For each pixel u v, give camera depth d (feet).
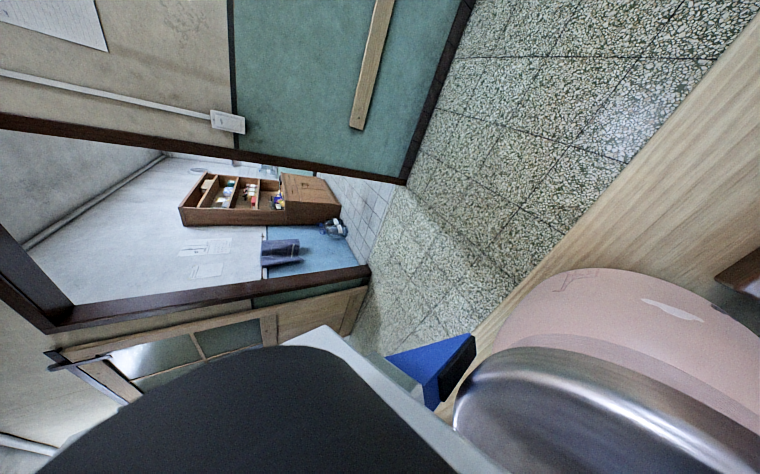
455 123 3.515
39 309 2.413
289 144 2.996
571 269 0.375
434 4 2.801
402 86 3.354
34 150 3.905
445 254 3.806
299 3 2.112
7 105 1.482
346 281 6.050
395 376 0.184
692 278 0.250
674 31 1.439
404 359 0.216
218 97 2.247
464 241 3.428
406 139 4.084
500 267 2.878
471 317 3.307
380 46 2.755
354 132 3.426
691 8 1.354
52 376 3.008
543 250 2.391
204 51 1.963
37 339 2.593
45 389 3.063
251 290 4.399
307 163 3.292
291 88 2.579
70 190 4.766
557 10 2.125
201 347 4.369
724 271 0.222
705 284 0.240
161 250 4.929
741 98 0.211
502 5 2.667
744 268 0.198
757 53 0.199
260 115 2.579
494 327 0.516
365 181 6.770
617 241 0.318
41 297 2.436
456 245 3.578
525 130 2.526
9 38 1.320
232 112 2.400
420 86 3.521
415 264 4.583
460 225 3.496
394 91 3.338
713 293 0.234
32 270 2.343
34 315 2.394
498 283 2.904
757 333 0.205
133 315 3.164
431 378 0.183
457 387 0.620
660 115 1.547
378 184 6.002
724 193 0.226
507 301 0.488
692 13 1.352
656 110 1.565
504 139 2.775
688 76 1.402
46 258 3.706
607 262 0.329
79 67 1.589
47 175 4.190
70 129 1.742
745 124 0.210
